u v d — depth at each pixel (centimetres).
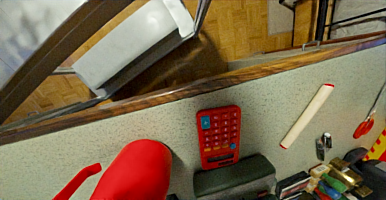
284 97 14.0
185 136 13.8
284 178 23.2
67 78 72.4
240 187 13.6
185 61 81.3
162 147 12.6
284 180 22.9
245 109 13.7
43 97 74.1
